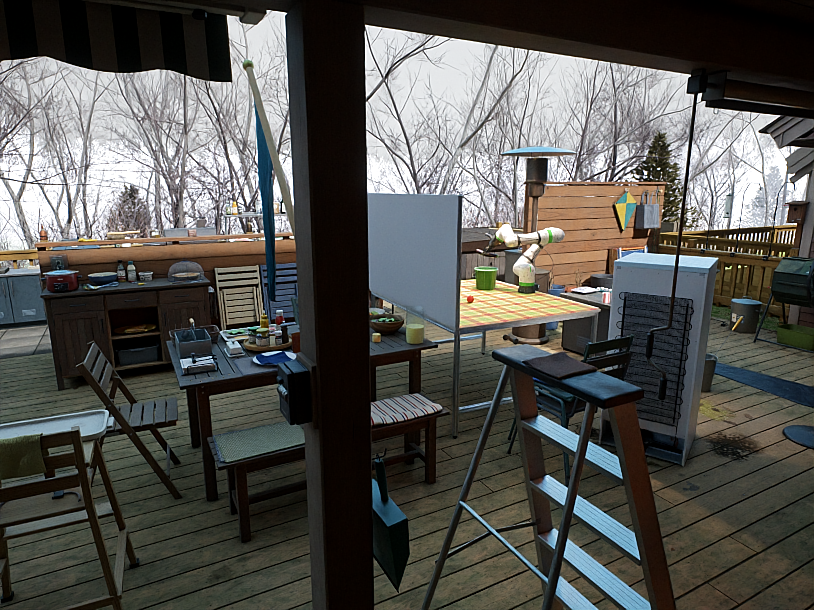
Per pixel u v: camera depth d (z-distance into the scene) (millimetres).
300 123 1164
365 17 1217
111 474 3239
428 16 1210
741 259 6662
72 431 1841
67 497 1997
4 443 1754
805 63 1926
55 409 4189
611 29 1464
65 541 2627
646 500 1364
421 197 3756
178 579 2372
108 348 4672
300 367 1279
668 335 3219
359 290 1254
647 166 21390
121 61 1208
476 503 2939
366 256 1246
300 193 1217
